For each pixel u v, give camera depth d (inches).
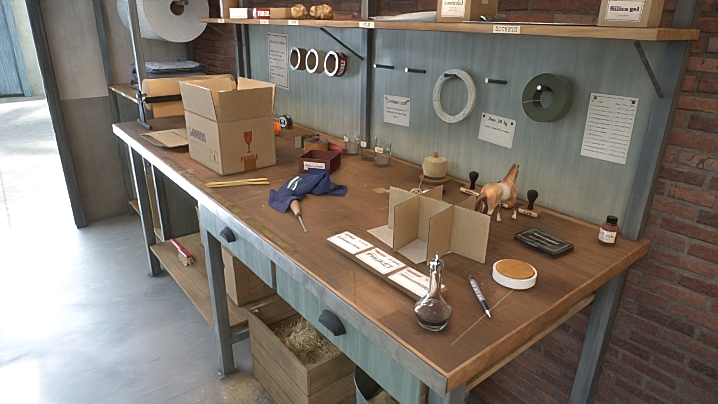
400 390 35.18
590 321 51.36
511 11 54.62
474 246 42.06
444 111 62.15
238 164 65.09
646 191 44.70
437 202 43.54
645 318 50.08
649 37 33.62
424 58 64.60
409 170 67.43
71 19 116.53
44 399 71.33
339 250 43.66
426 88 65.55
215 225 60.75
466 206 44.26
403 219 43.49
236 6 95.62
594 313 50.77
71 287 101.13
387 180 63.16
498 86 56.25
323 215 51.74
